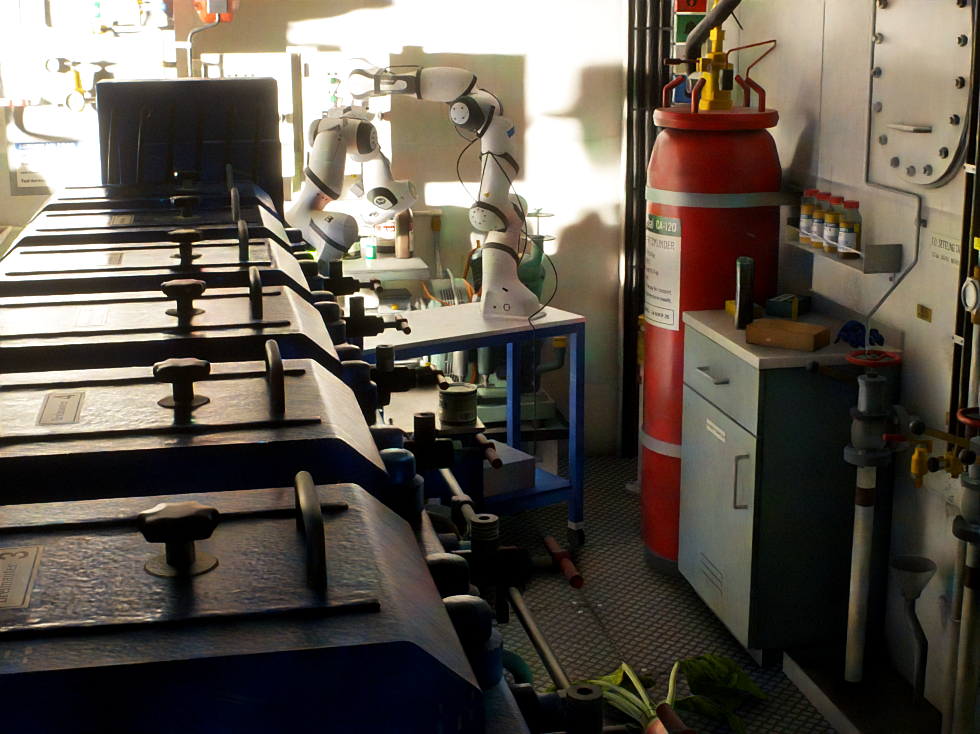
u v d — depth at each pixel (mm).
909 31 3623
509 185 4606
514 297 4654
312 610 805
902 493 3860
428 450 1799
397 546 948
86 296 1702
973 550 3202
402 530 1004
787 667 3922
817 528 3890
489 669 1070
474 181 5512
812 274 4359
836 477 3866
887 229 3867
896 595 3923
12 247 2177
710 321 4174
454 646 829
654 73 5554
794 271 4498
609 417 5845
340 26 5280
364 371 1802
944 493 3634
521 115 5489
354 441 1171
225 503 986
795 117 4425
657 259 4447
